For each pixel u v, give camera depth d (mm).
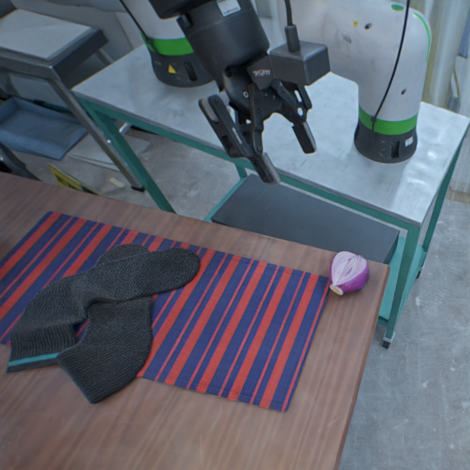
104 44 1302
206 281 556
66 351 459
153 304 528
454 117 851
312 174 705
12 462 417
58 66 1167
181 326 516
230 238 605
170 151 1709
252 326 529
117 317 506
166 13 288
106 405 458
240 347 511
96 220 592
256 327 529
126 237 578
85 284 516
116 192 1554
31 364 465
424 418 1235
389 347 1348
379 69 585
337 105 822
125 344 490
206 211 1560
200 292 546
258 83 343
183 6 289
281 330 531
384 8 551
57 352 475
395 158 739
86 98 753
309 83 311
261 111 357
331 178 706
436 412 1250
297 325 538
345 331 546
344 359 524
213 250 585
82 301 494
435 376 1313
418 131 810
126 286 526
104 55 1349
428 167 755
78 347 472
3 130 1635
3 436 428
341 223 1206
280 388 490
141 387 473
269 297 555
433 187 727
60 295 512
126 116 755
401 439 1193
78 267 543
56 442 432
